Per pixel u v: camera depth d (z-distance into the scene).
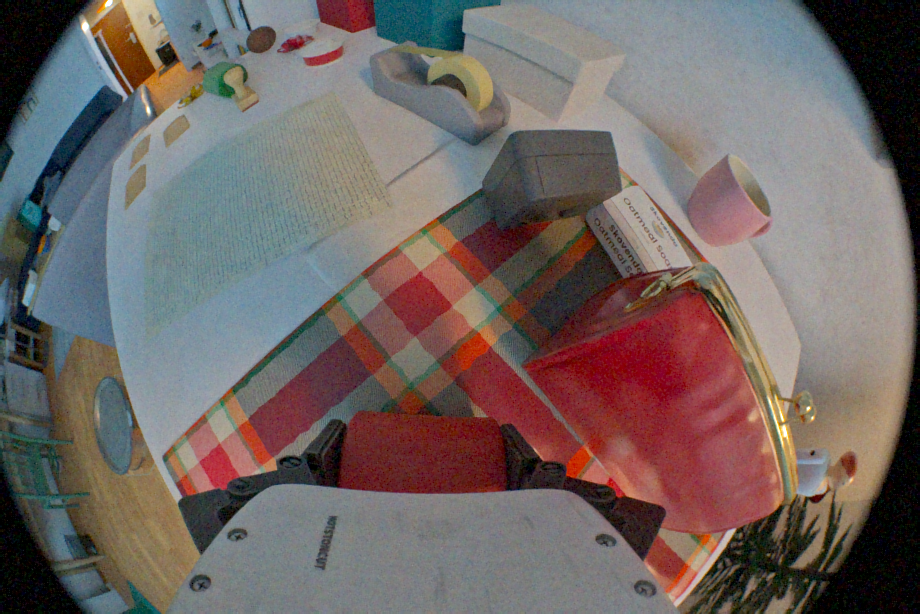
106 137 0.409
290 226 0.220
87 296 0.386
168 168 0.245
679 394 0.088
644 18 0.177
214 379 0.181
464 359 0.193
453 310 0.204
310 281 0.207
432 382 0.190
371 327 0.199
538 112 0.277
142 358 0.178
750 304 0.225
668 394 0.092
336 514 0.057
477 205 0.231
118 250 0.209
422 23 0.260
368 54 0.310
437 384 0.189
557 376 0.144
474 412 0.185
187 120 0.277
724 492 0.076
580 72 0.198
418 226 0.224
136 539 0.543
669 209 0.250
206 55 0.907
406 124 0.259
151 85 1.740
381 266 0.210
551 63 0.211
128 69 1.386
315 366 0.189
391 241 0.219
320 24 0.366
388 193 0.231
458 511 0.063
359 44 0.323
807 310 0.199
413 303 0.202
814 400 0.204
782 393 0.193
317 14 0.404
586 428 0.147
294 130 0.255
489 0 0.250
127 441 0.443
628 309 0.117
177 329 0.190
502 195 0.190
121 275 0.200
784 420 0.057
